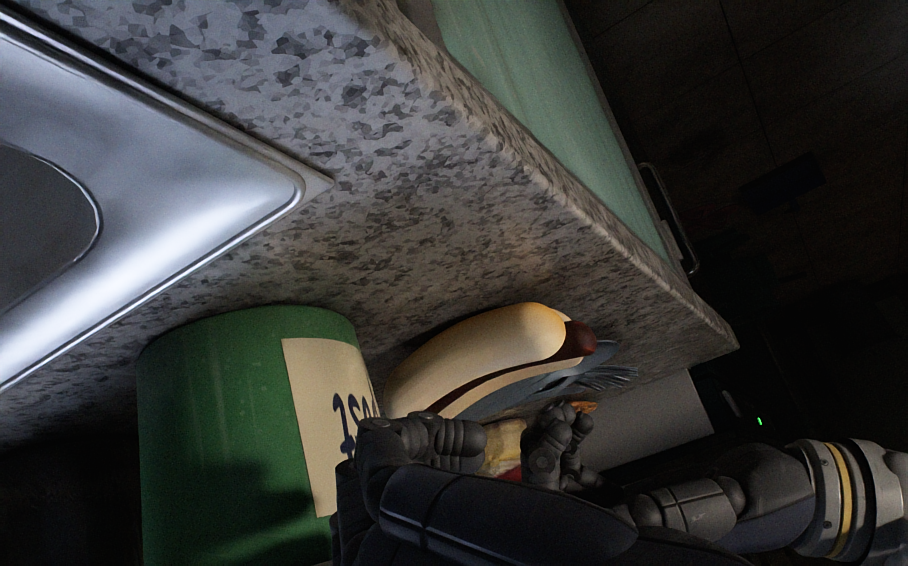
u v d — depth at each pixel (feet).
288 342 1.104
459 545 0.529
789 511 1.143
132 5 0.579
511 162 0.949
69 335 1.028
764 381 10.866
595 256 1.333
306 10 0.629
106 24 0.588
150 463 1.066
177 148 0.731
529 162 0.990
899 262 12.887
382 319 1.325
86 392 1.254
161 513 1.018
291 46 0.661
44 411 1.278
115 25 0.591
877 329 12.617
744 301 10.017
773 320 14.366
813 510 1.152
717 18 5.197
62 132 0.669
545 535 0.503
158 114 0.672
